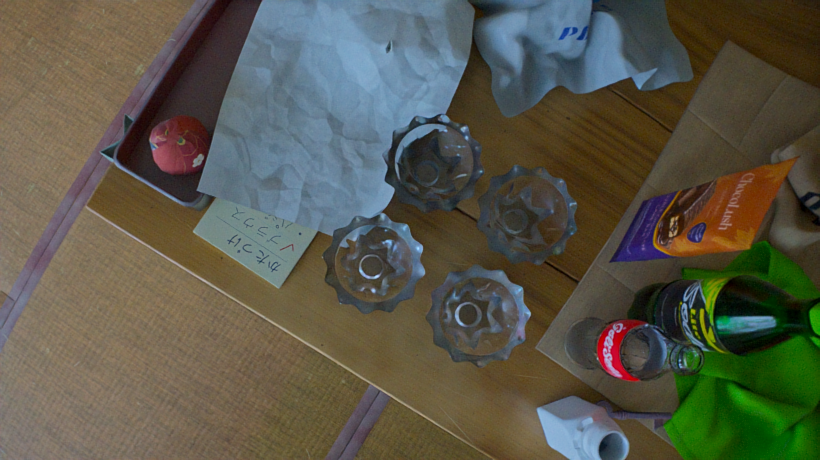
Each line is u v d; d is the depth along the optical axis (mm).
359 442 1206
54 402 1208
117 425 1208
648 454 514
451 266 520
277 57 497
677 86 528
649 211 471
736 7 532
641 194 519
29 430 1205
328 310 518
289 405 1210
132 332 1215
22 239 1222
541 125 526
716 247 355
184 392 1211
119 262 1221
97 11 1243
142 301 1218
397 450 1208
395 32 475
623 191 524
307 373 1213
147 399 1210
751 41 530
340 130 521
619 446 420
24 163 1228
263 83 494
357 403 1210
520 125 526
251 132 499
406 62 484
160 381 1212
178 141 479
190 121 487
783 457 488
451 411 515
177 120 483
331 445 1207
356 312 518
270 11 500
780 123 523
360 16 476
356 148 521
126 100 1234
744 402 493
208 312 1218
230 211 517
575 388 516
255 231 517
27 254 1220
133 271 1220
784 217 498
